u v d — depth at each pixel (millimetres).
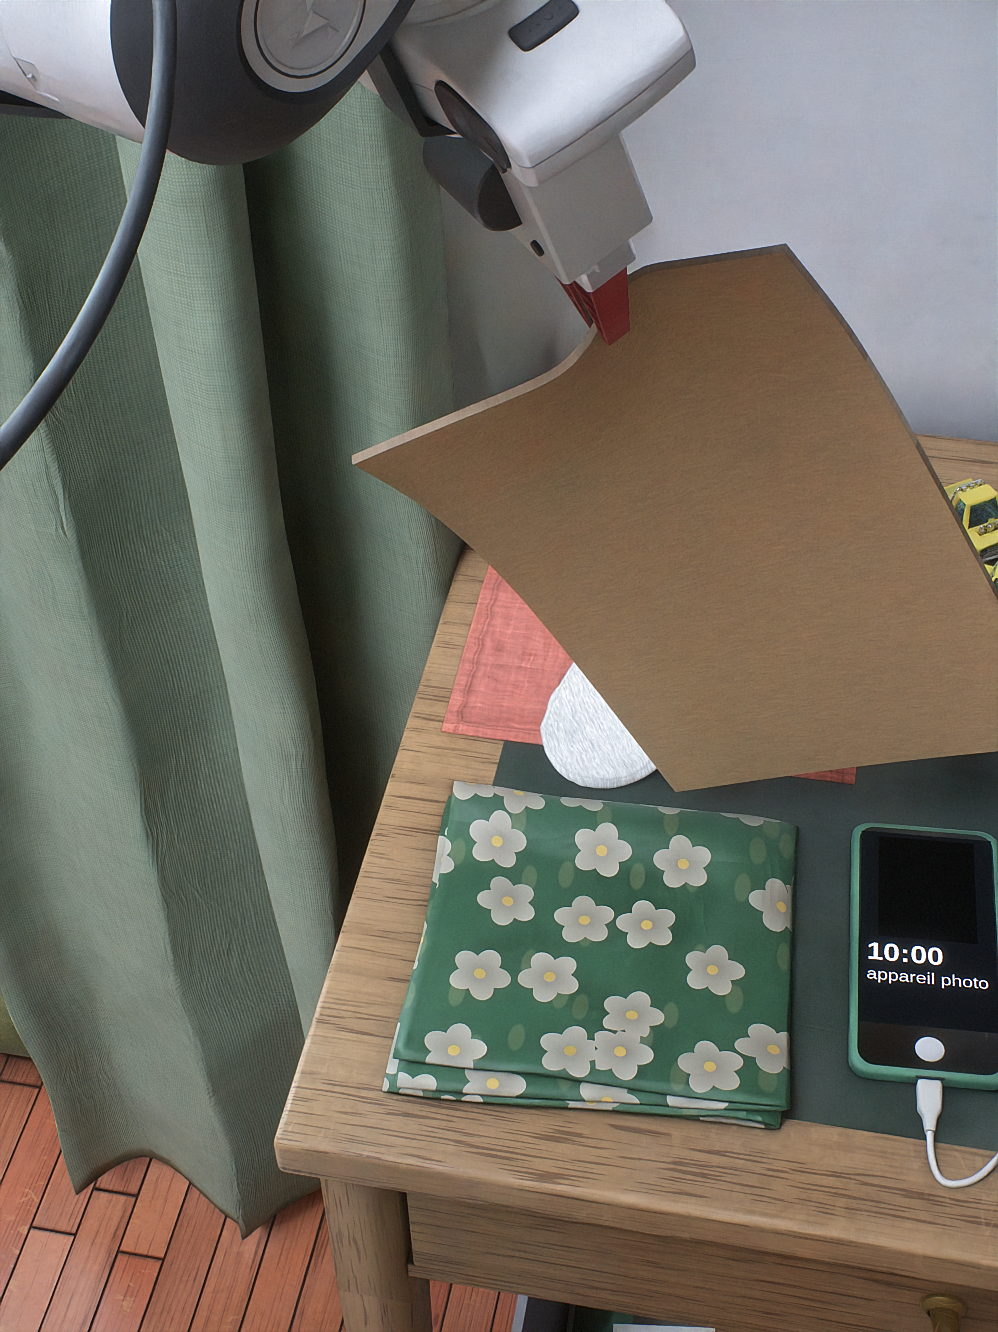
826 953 991
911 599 885
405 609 1203
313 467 1176
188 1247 1716
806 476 850
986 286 1210
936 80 1125
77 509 1126
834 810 1054
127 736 1246
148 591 1211
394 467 844
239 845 1387
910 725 949
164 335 1016
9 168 977
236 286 986
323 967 1357
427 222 1037
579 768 1070
